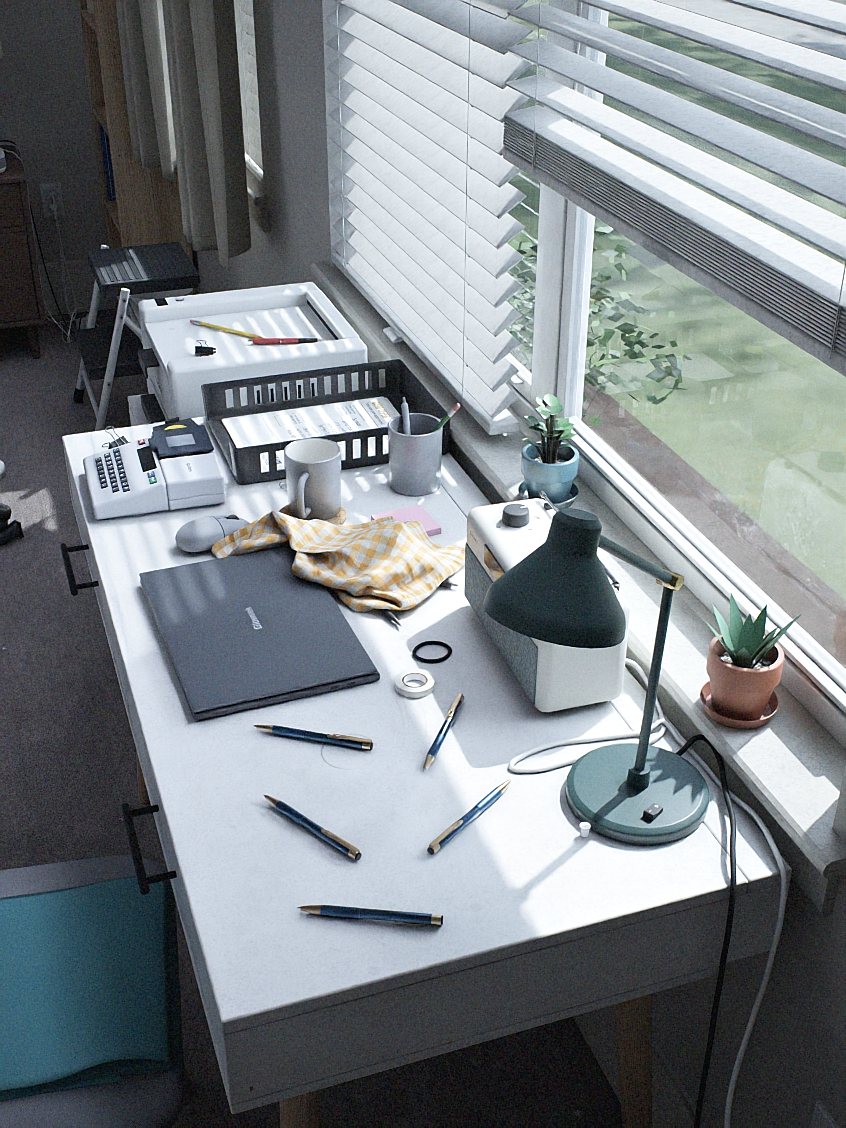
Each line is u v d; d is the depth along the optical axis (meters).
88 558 2.061
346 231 2.664
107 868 1.726
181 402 2.252
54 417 4.001
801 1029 1.446
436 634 1.686
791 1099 1.494
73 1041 1.467
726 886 1.311
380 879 1.316
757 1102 1.574
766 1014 1.516
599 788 1.405
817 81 1.140
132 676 1.606
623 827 1.357
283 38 2.835
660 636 1.325
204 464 1.979
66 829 2.460
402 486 1.997
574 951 1.280
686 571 1.695
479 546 1.638
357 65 2.478
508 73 1.805
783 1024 1.482
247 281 3.644
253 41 3.198
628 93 1.492
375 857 1.343
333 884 1.310
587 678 1.518
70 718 2.745
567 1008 1.321
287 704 1.560
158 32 3.598
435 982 1.235
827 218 1.222
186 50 3.012
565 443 1.894
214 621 1.674
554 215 1.891
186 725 1.525
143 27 3.618
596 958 1.296
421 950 1.238
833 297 1.176
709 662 1.446
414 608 1.738
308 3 2.607
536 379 2.064
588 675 1.516
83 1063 1.436
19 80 4.343
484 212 1.989
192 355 2.350
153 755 1.479
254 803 1.411
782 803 1.352
